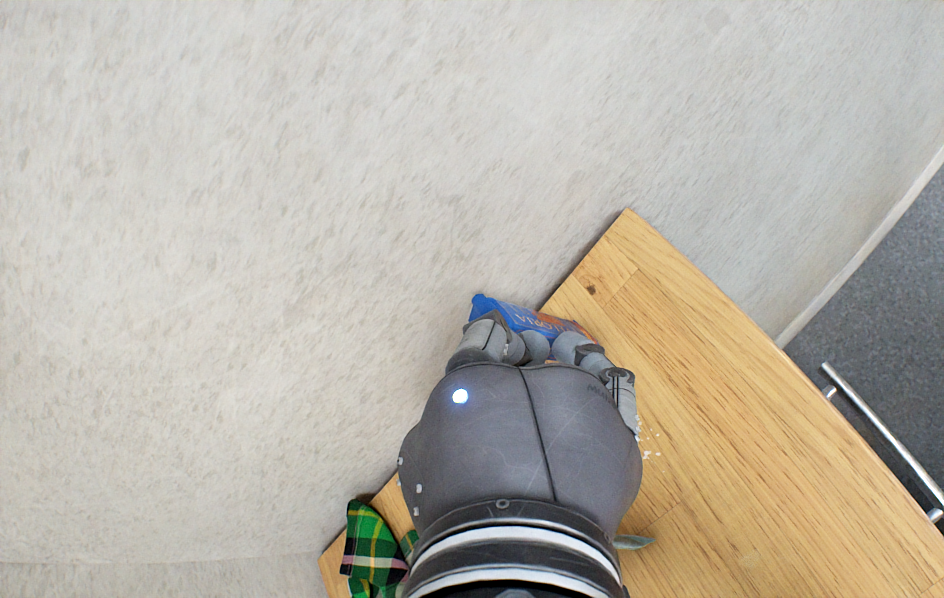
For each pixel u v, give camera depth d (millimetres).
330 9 190
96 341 245
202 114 195
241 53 185
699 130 361
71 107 159
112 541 390
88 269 214
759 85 353
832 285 882
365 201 275
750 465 257
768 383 259
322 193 258
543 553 96
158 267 237
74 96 157
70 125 164
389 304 345
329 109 225
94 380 261
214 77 186
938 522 666
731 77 332
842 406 868
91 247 207
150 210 213
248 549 527
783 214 544
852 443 216
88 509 341
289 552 583
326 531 582
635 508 304
